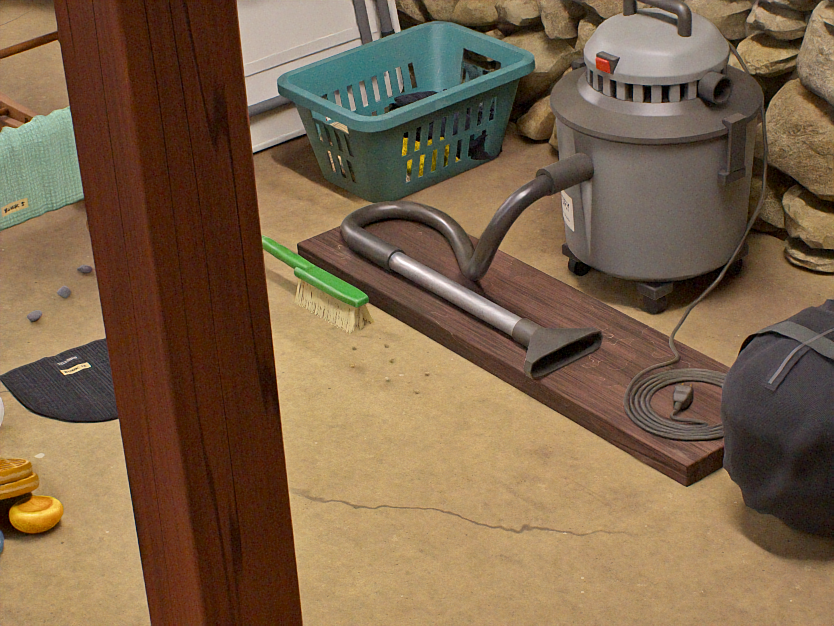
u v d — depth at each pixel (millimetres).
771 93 3227
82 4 1223
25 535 2657
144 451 1400
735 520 2598
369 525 2634
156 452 1383
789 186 3245
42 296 3257
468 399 2900
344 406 2902
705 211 2993
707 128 2916
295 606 1485
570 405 2820
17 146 2867
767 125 3178
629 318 3010
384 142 3390
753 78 3079
